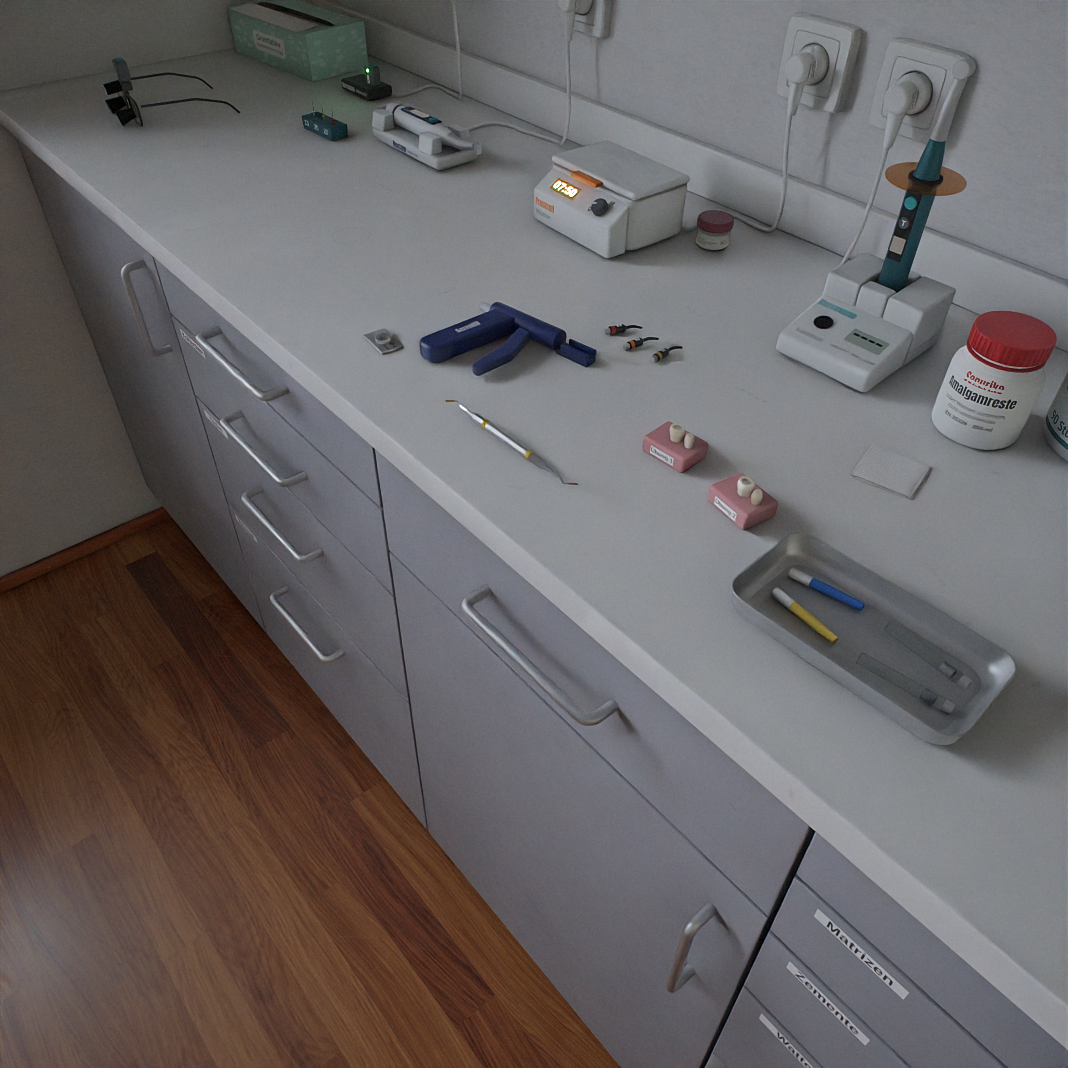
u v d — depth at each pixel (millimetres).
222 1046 1217
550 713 795
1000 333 697
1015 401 706
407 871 1403
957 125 859
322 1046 1219
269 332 866
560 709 774
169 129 1265
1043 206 832
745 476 671
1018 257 870
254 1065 1201
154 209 1068
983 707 533
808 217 1012
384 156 1203
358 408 776
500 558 733
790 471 721
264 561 1383
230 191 1110
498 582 757
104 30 1424
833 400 795
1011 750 530
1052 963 441
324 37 1407
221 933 1328
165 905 1358
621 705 684
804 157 1001
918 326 801
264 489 1198
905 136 889
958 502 696
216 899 1366
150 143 1225
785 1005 695
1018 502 697
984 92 828
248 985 1275
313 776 1524
